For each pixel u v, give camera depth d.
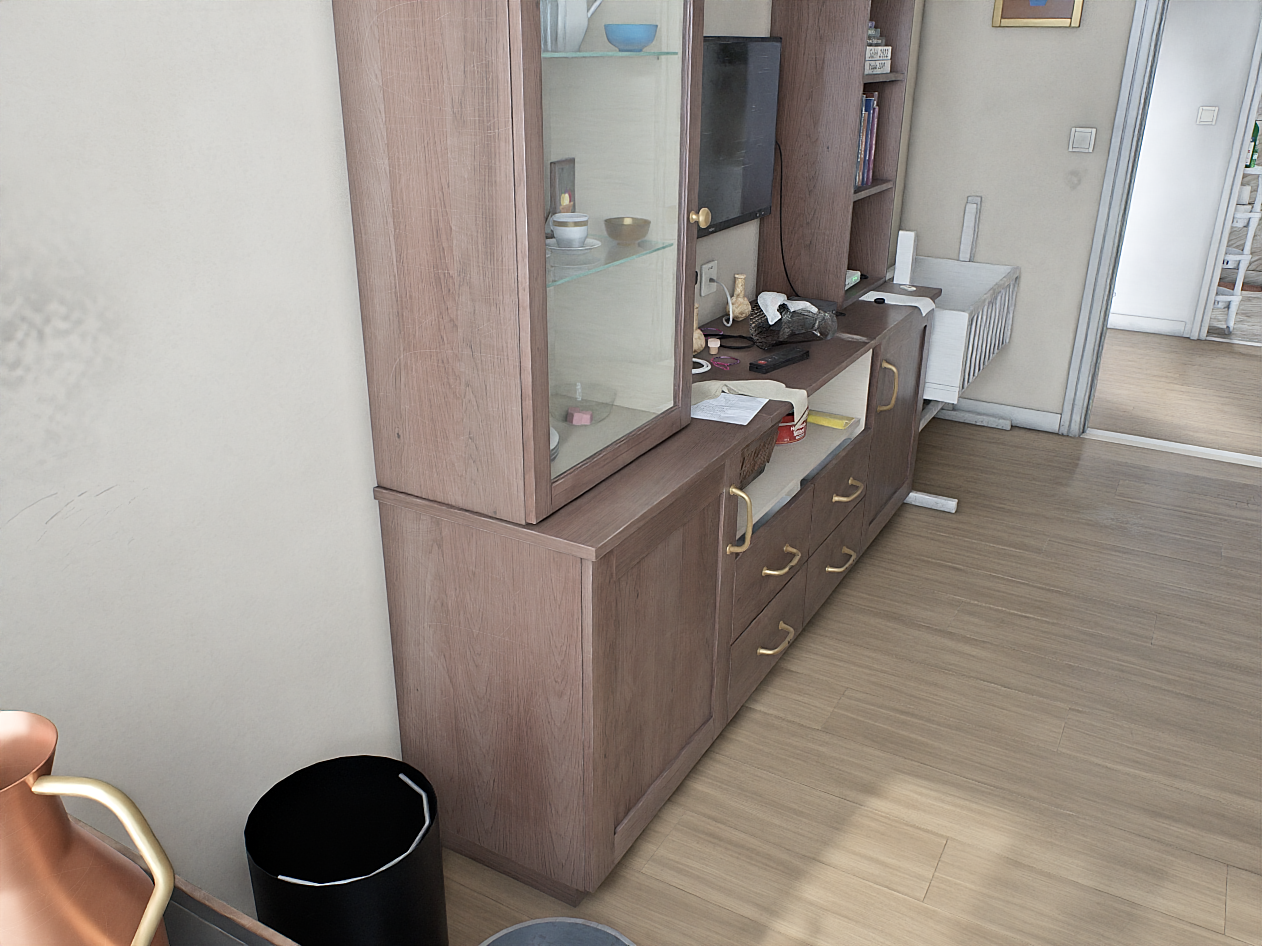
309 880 1.645
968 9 3.782
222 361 1.384
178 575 1.390
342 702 1.737
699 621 1.975
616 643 1.674
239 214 1.361
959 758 2.233
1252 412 4.368
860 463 2.747
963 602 2.858
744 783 2.151
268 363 1.454
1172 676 2.531
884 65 2.838
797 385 2.222
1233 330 5.634
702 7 1.695
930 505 3.431
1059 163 3.799
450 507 1.626
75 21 1.124
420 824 1.616
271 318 1.442
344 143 1.496
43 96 1.110
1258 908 1.851
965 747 2.268
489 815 1.841
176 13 1.226
